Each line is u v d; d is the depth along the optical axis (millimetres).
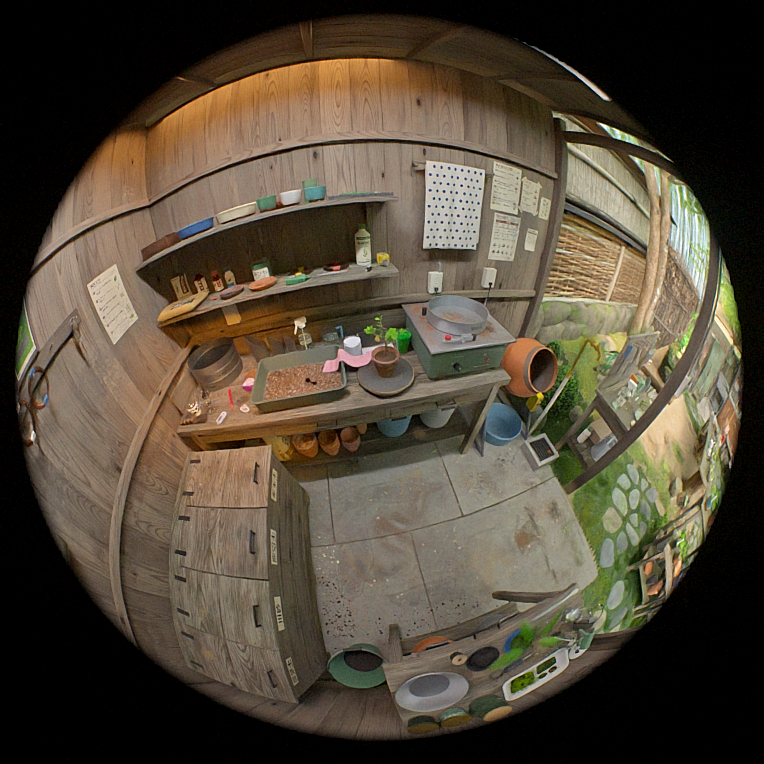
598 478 1257
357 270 985
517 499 1306
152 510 558
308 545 1105
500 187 903
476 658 262
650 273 1289
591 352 1981
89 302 345
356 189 864
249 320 1178
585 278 1677
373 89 485
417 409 1101
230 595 461
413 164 776
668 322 2023
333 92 473
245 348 1259
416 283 1267
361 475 1546
